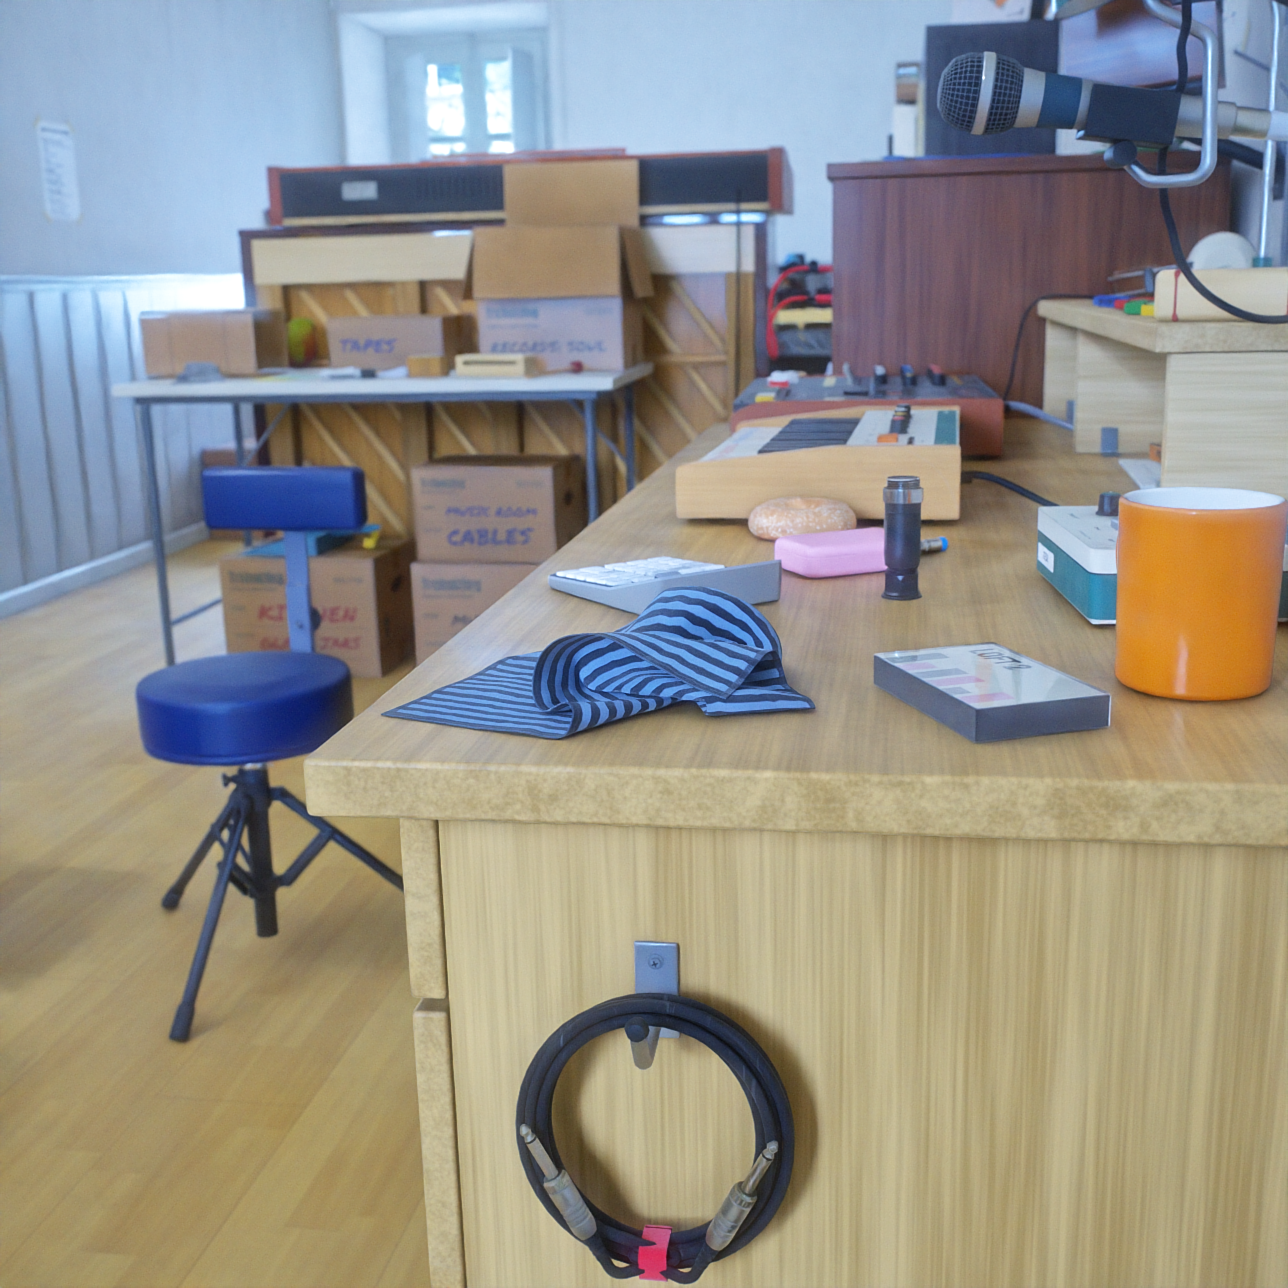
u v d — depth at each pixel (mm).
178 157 5675
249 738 2001
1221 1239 748
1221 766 646
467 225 3894
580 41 7025
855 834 729
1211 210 2067
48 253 4816
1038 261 2118
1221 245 1789
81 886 2486
